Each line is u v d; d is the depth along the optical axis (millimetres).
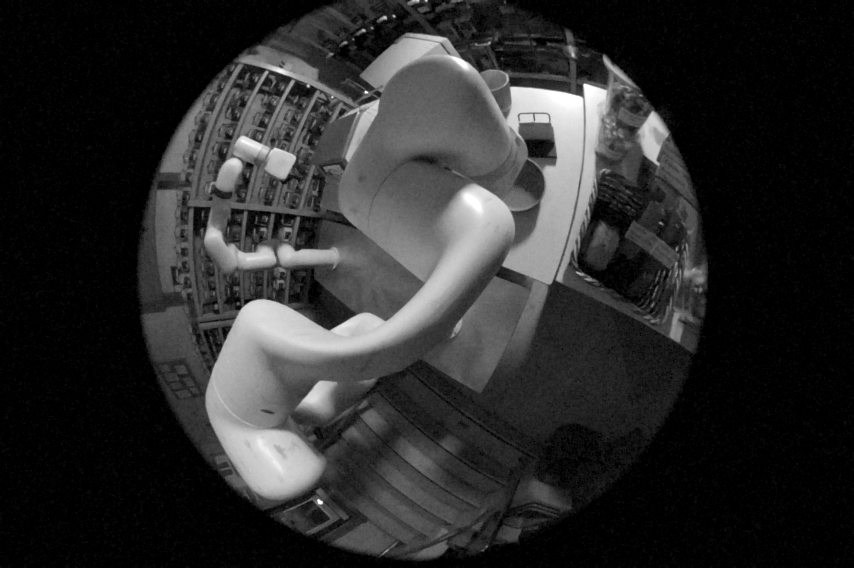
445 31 572
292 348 79
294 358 78
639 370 620
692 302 88
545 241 393
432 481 973
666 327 192
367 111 589
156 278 531
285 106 994
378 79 659
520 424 1123
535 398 1079
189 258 761
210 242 377
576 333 947
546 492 539
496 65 803
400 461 1153
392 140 100
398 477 1101
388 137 100
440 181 99
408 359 90
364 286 852
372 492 1004
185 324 955
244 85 535
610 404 722
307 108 1000
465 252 84
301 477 71
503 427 1144
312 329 113
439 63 62
